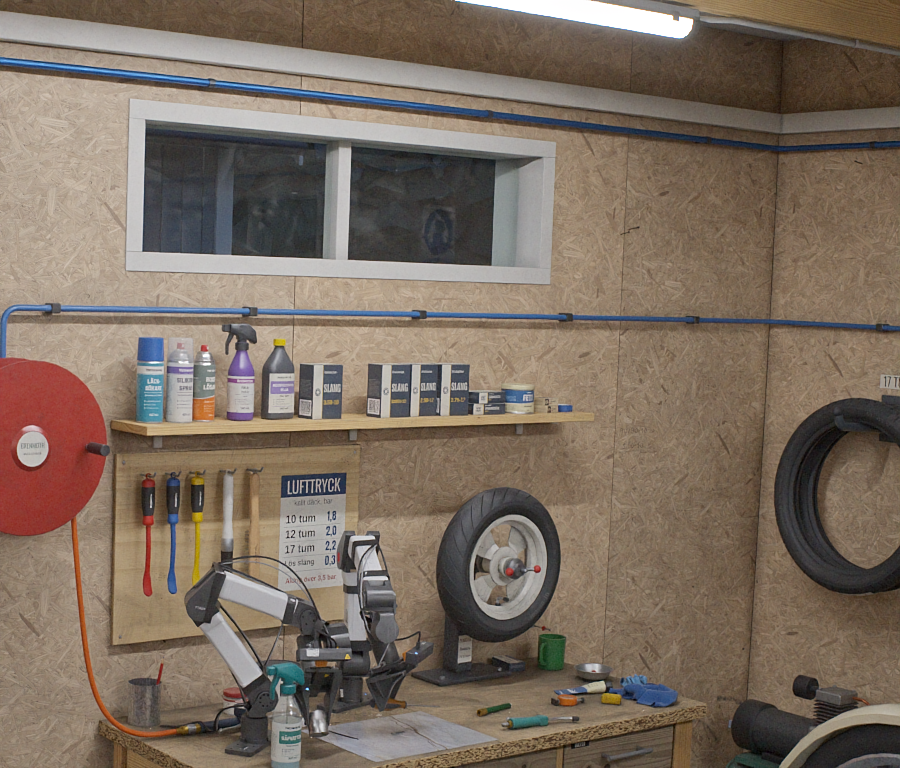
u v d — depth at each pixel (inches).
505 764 156.76
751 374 208.41
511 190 188.92
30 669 153.65
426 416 171.42
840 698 189.00
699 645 207.60
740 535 210.14
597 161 189.33
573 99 184.14
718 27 197.95
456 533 169.60
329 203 173.35
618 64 189.87
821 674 204.16
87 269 153.15
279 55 161.16
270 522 166.96
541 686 176.74
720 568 208.50
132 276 155.94
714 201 201.42
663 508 201.24
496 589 186.51
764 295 208.46
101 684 158.18
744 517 210.26
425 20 173.08
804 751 112.81
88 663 148.79
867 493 197.95
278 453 166.72
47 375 143.75
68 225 151.60
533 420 177.88
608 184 190.68
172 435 160.12
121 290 155.41
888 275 194.60
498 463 184.85
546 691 174.61
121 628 158.14
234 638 149.48
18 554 151.84
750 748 199.60
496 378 183.47
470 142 177.94
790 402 207.16
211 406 156.91
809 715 205.80
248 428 156.80
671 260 197.95
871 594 188.76
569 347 189.49
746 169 204.31
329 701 148.07
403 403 169.02
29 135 148.50
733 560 209.82
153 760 149.63
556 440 189.68
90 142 152.07
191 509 161.42
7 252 148.37
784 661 208.90
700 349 202.41
